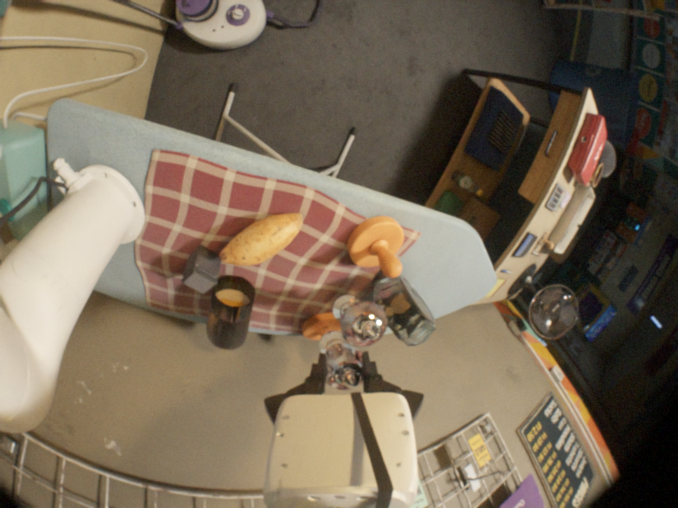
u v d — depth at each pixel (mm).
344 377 195
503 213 1199
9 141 153
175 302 370
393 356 535
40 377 64
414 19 981
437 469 215
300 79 1058
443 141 1318
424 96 1176
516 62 1135
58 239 144
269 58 995
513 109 974
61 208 172
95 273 179
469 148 1081
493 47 1079
